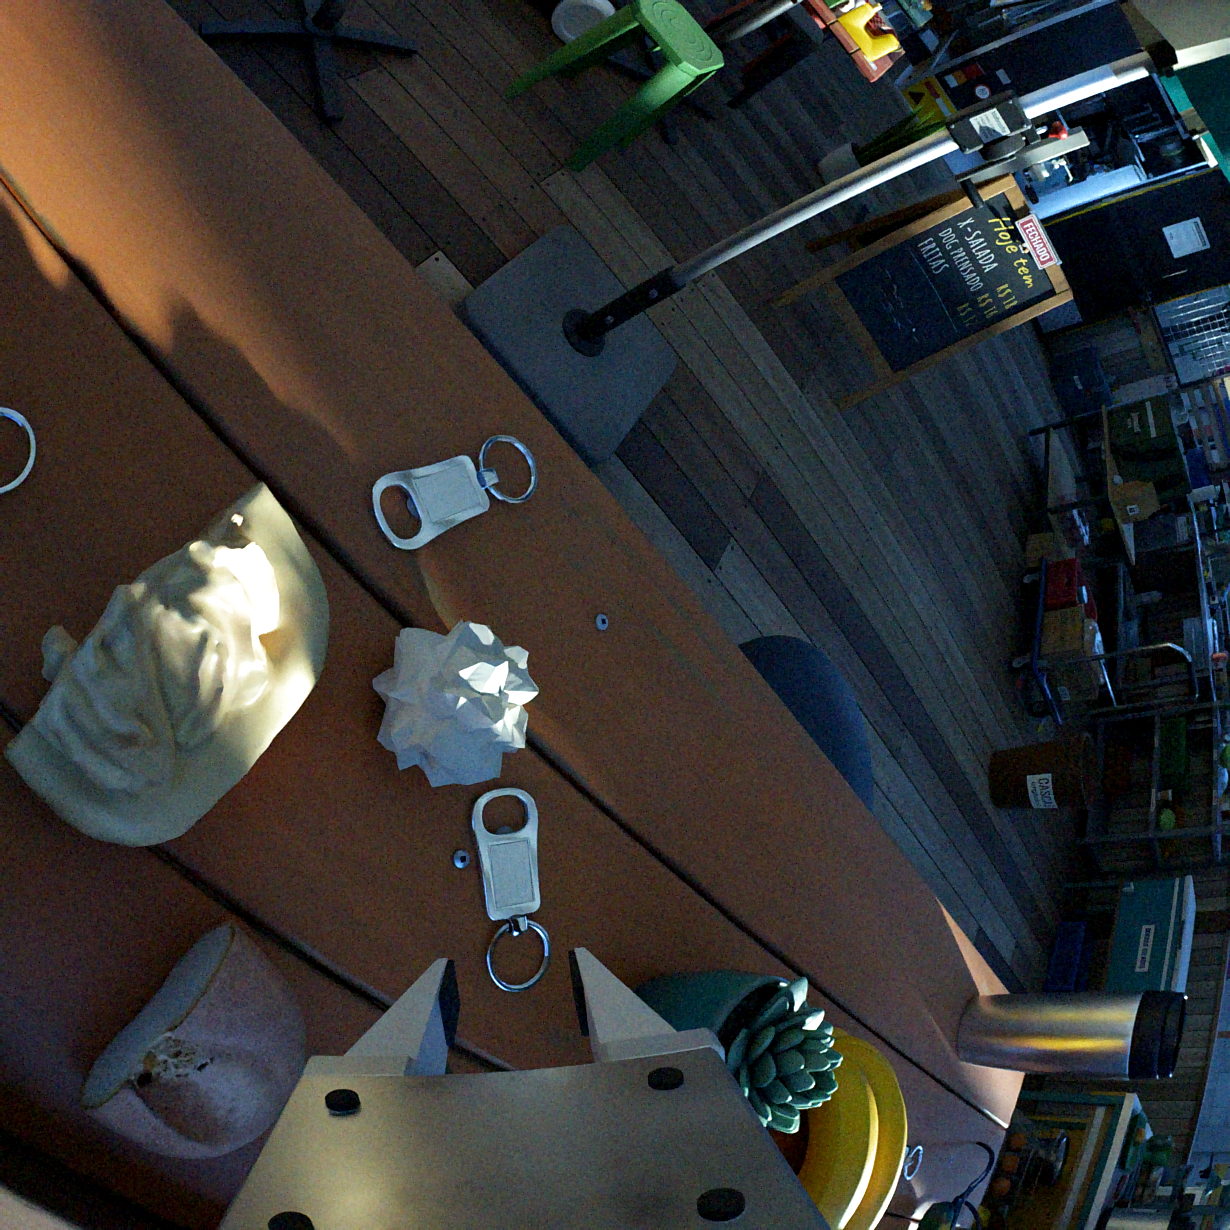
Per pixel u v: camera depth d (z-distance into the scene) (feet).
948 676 9.240
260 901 0.795
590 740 1.172
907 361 7.832
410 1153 0.307
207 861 0.762
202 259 0.846
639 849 1.201
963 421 11.330
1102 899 12.728
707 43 5.332
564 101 6.189
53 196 0.692
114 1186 0.564
